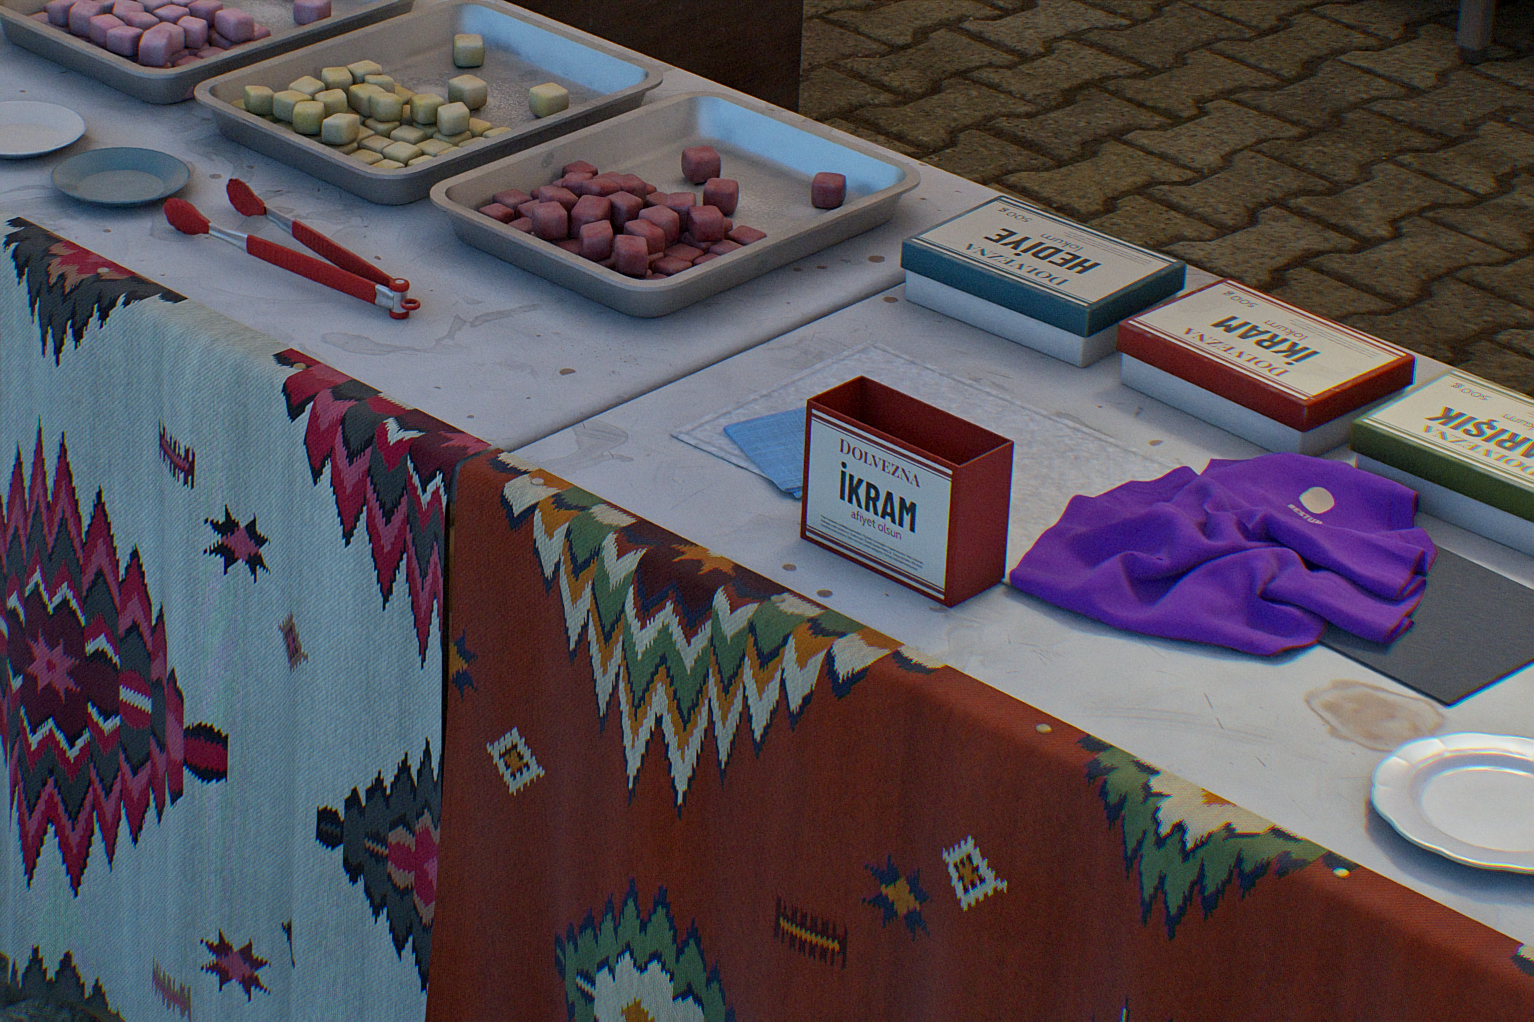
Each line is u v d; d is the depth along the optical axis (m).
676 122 3.767
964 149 5.699
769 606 3.017
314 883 3.428
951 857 2.909
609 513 3.140
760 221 3.626
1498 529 3.125
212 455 3.406
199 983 3.591
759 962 3.082
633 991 3.180
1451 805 2.783
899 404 3.089
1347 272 5.361
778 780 3.022
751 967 3.094
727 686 3.048
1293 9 6.200
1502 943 2.645
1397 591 3.025
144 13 3.913
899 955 2.994
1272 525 3.064
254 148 3.743
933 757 2.916
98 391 3.503
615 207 3.540
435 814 3.337
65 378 3.517
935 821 2.927
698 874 3.128
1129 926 2.809
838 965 3.027
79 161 3.691
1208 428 3.290
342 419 3.290
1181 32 6.102
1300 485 3.165
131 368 3.474
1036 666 2.952
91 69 3.881
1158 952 2.788
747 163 3.739
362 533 3.295
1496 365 5.124
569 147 3.679
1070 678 2.938
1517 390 5.063
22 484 3.614
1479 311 5.262
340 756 3.378
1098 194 5.569
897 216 3.646
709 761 3.087
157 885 3.618
